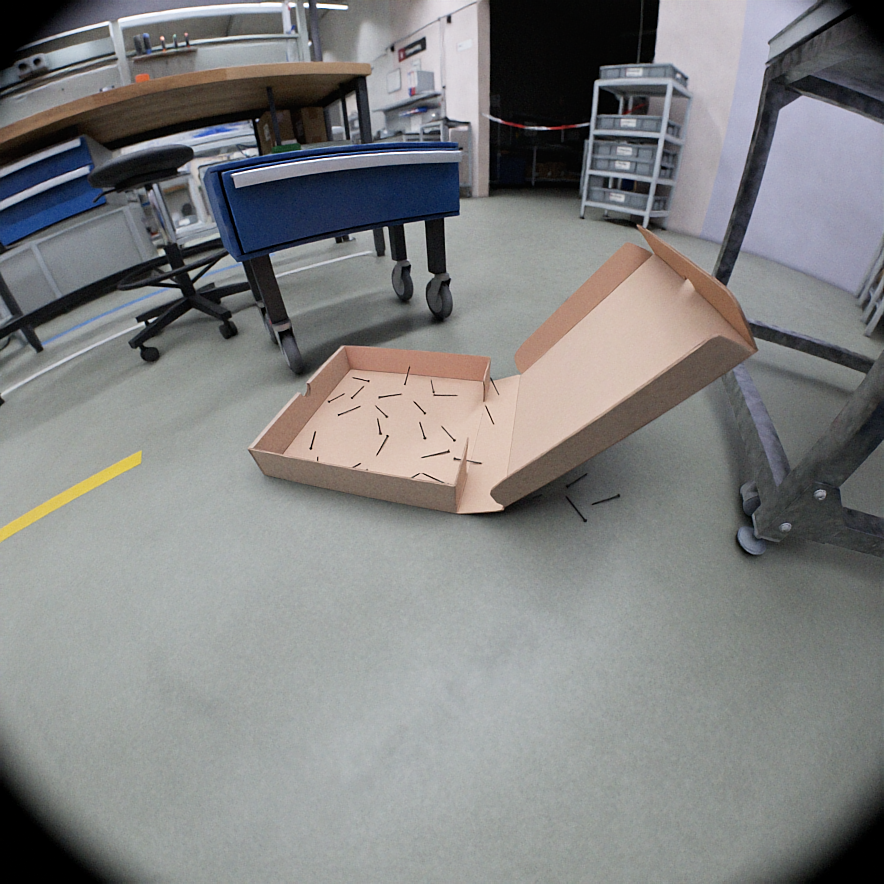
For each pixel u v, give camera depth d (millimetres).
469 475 532
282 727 275
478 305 1074
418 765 256
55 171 634
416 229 2248
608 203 2487
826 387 718
